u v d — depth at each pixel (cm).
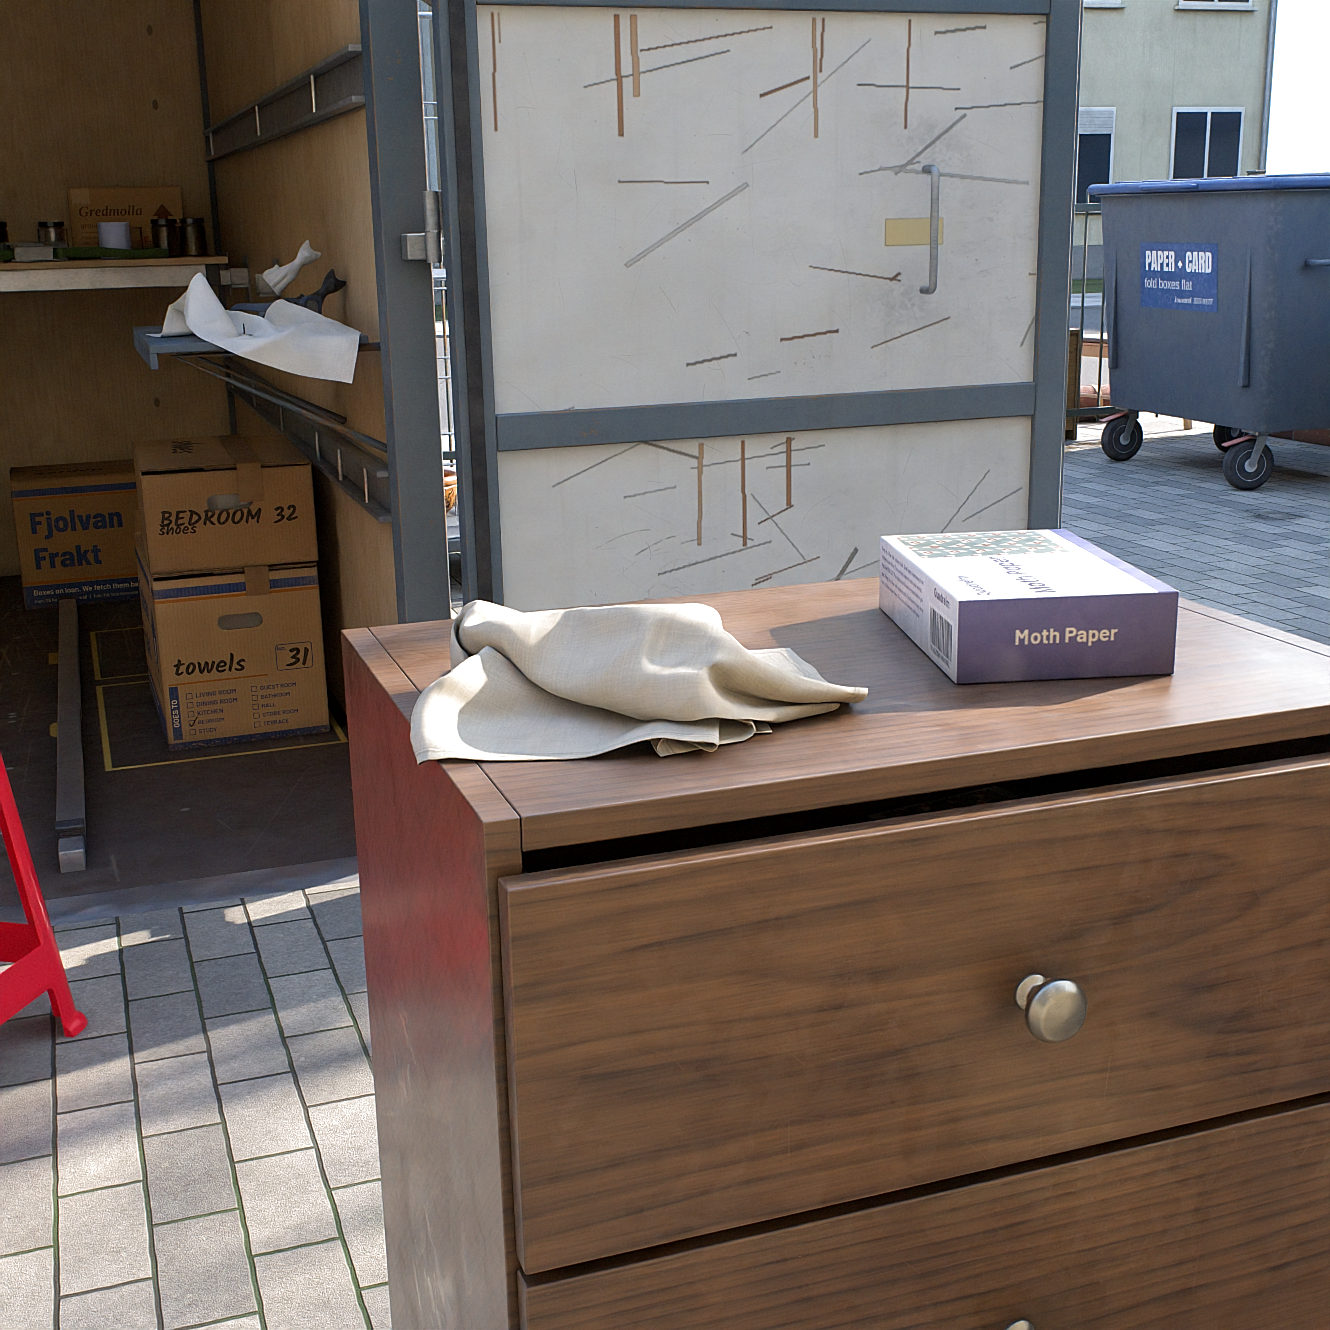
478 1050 82.9
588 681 89.6
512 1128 79.6
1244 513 600.8
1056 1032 83.7
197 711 357.1
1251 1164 94.8
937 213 281.4
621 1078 79.6
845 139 279.2
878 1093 84.8
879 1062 84.4
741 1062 81.6
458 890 83.3
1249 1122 94.0
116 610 489.1
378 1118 121.1
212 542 350.3
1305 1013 93.3
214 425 549.8
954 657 96.3
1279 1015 92.7
